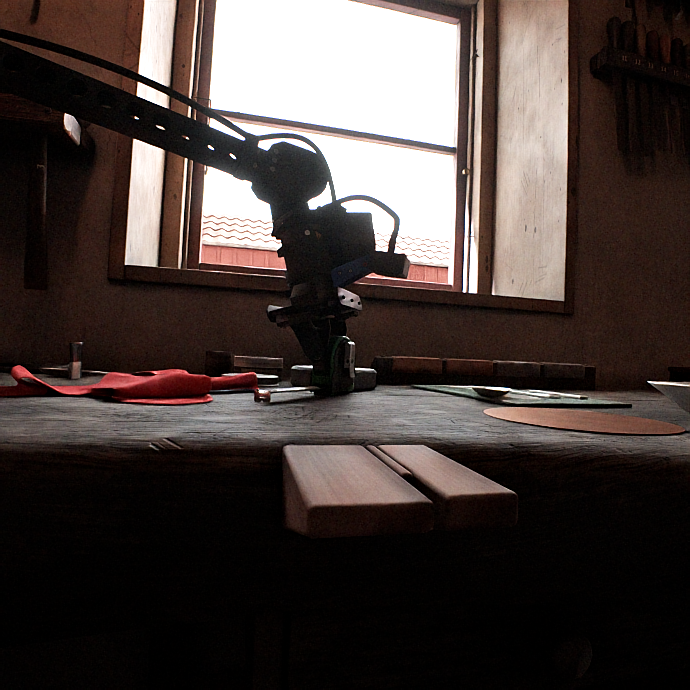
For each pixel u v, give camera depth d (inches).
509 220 48.81
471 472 7.83
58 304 30.80
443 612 11.60
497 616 11.97
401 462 8.45
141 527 8.22
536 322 39.57
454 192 54.53
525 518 9.73
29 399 14.02
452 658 11.66
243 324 33.72
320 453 8.85
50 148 29.67
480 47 52.82
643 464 9.79
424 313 37.10
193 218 47.13
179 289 32.68
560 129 41.03
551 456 10.21
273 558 9.01
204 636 32.83
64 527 7.74
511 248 48.22
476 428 12.45
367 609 11.13
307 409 14.99
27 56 15.42
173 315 32.57
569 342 40.36
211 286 32.86
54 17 30.79
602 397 27.08
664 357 42.92
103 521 8.01
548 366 34.03
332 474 7.32
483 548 9.69
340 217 20.83
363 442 10.07
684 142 41.67
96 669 31.07
